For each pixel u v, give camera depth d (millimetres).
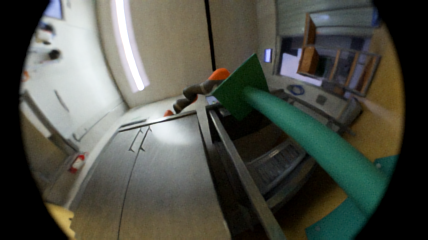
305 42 593
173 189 196
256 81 420
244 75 380
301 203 173
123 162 254
